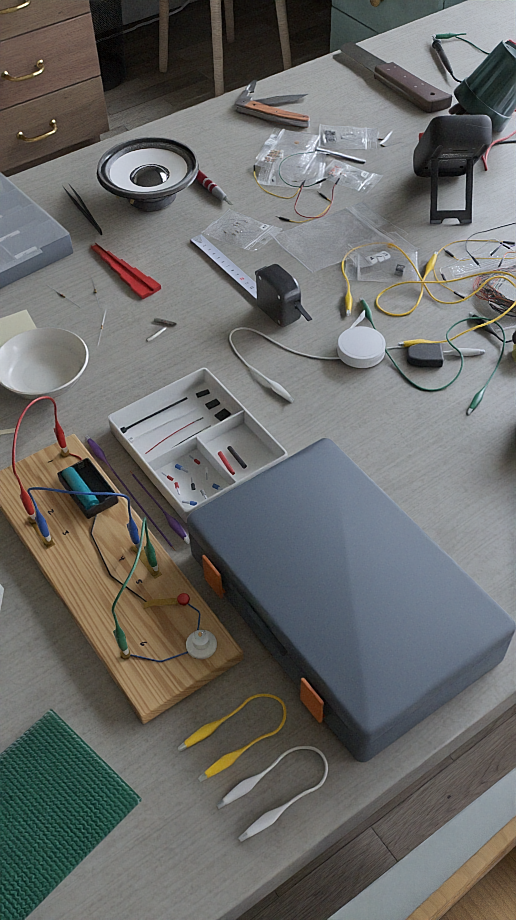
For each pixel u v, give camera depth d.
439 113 1.311
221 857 0.676
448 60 1.385
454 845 0.726
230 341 1.019
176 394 0.966
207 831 0.688
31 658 0.781
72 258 1.121
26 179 1.229
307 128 1.294
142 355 1.011
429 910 0.639
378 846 1.398
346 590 0.750
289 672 0.755
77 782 0.709
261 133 1.288
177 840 0.684
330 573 0.760
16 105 2.330
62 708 0.752
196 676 0.750
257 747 0.728
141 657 0.760
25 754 0.724
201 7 3.160
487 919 0.683
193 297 1.071
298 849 0.678
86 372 0.996
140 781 0.713
